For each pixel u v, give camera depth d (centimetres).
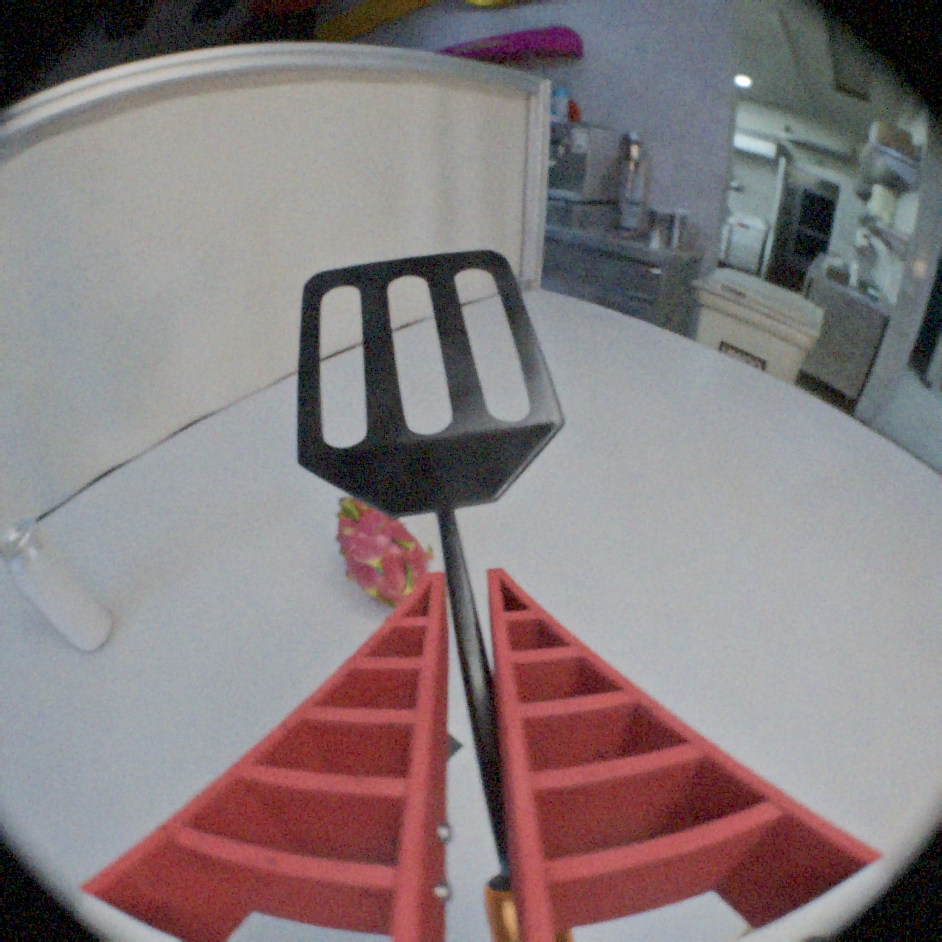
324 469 13.0
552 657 7.2
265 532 49.0
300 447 13.4
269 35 237.2
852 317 222.6
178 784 25.9
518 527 50.3
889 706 27.6
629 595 42.9
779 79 279.4
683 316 195.5
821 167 396.2
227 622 39.5
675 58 127.3
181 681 33.8
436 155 75.6
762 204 508.1
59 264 36.9
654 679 35.6
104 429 54.1
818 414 72.2
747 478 56.8
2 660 29.3
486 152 84.6
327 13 229.8
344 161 63.3
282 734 5.4
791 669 34.2
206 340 61.9
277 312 70.5
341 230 71.1
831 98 253.7
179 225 48.8
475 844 25.2
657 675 35.9
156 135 37.8
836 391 279.9
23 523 27.7
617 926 18.7
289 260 67.1
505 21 164.9
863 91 152.1
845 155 334.1
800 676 33.3
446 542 11.3
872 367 225.9
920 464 60.5
